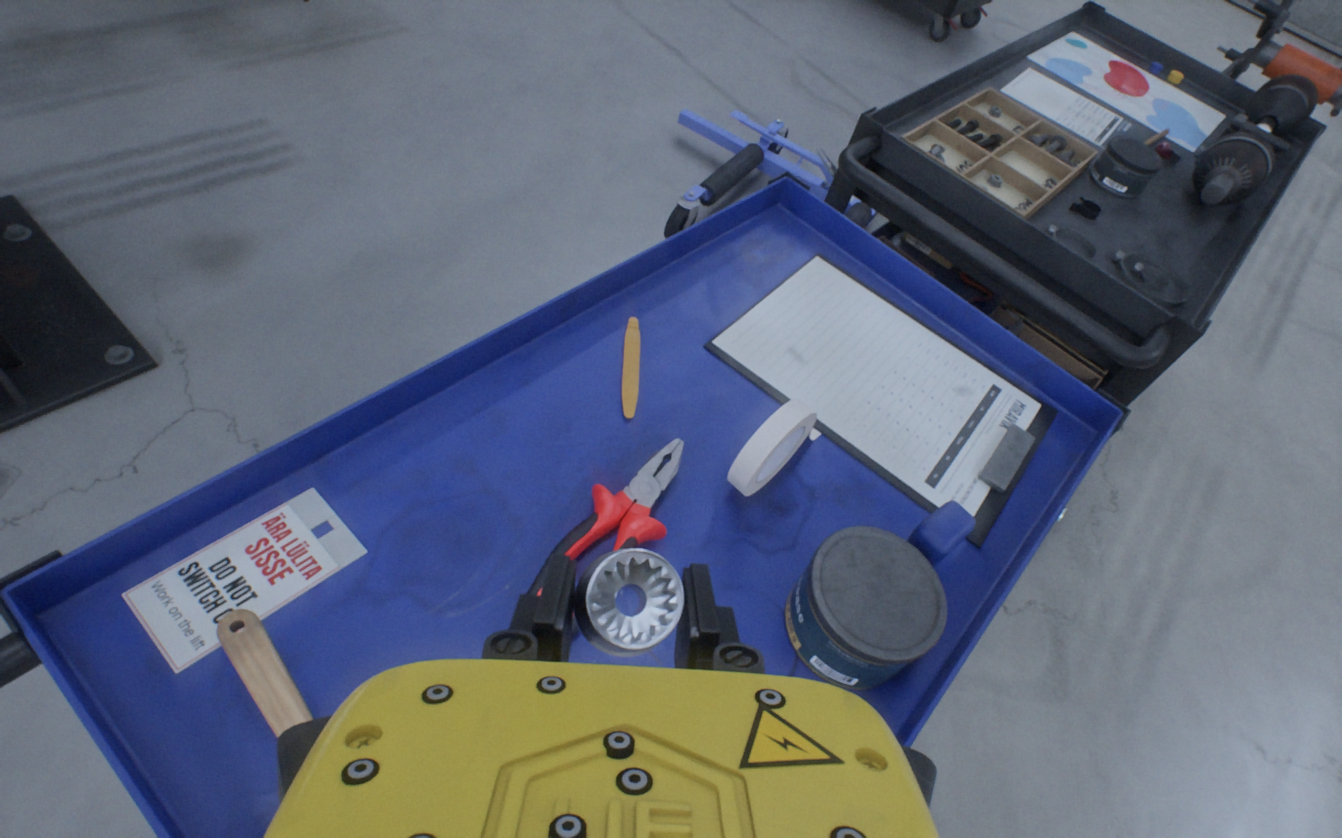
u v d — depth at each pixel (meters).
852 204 2.349
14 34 2.082
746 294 0.816
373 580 0.532
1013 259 1.028
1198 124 1.379
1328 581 1.928
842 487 0.681
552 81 2.563
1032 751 1.461
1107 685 1.590
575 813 0.107
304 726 0.149
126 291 1.643
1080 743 1.494
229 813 0.431
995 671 1.551
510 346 0.683
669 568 0.198
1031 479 0.741
